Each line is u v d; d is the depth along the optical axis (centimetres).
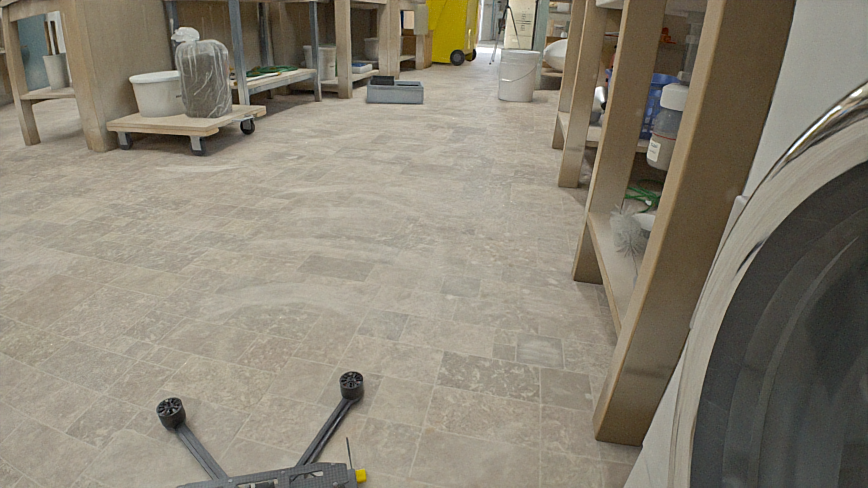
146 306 86.4
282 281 97.2
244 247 110.4
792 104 27.5
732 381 27.4
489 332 84.2
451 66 548.0
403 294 94.5
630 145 85.6
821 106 24.2
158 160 172.8
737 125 39.9
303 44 346.0
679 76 107.8
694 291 48.7
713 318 28.3
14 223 117.5
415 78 425.5
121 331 78.9
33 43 299.6
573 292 97.8
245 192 143.8
